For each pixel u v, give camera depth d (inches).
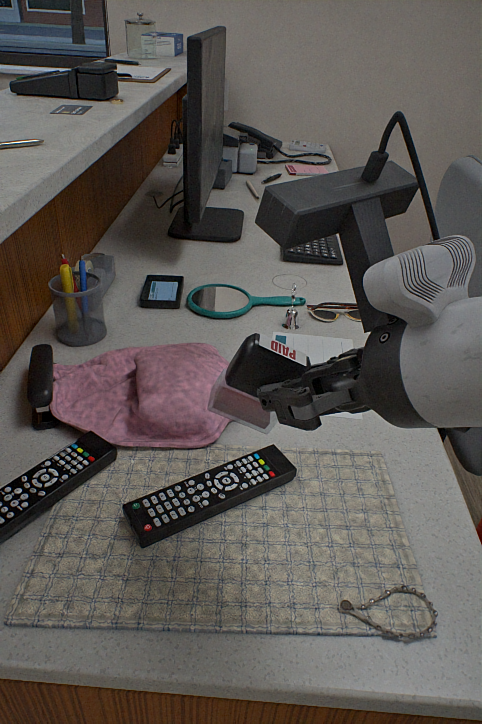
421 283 11.41
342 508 23.48
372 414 29.30
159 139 72.70
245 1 77.29
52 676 17.73
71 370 30.52
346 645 18.59
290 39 79.69
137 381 27.68
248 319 37.44
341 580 20.52
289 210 11.37
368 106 84.31
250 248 48.33
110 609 19.10
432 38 78.53
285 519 22.83
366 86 82.70
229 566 20.79
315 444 27.07
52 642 18.19
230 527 22.34
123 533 21.83
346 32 78.74
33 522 22.26
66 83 38.12
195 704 18.31
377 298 11.21
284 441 27.14
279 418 14.99
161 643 18.34
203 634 18.67
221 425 26.58
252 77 82.93
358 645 18.61
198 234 49.10
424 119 84.91
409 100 83.46
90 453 24.34
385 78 81.90
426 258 11.51
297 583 20.32
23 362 31.79
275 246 49.02
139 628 18.61
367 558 21.40
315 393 14.94
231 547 21.52
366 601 19.84
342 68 81.48
